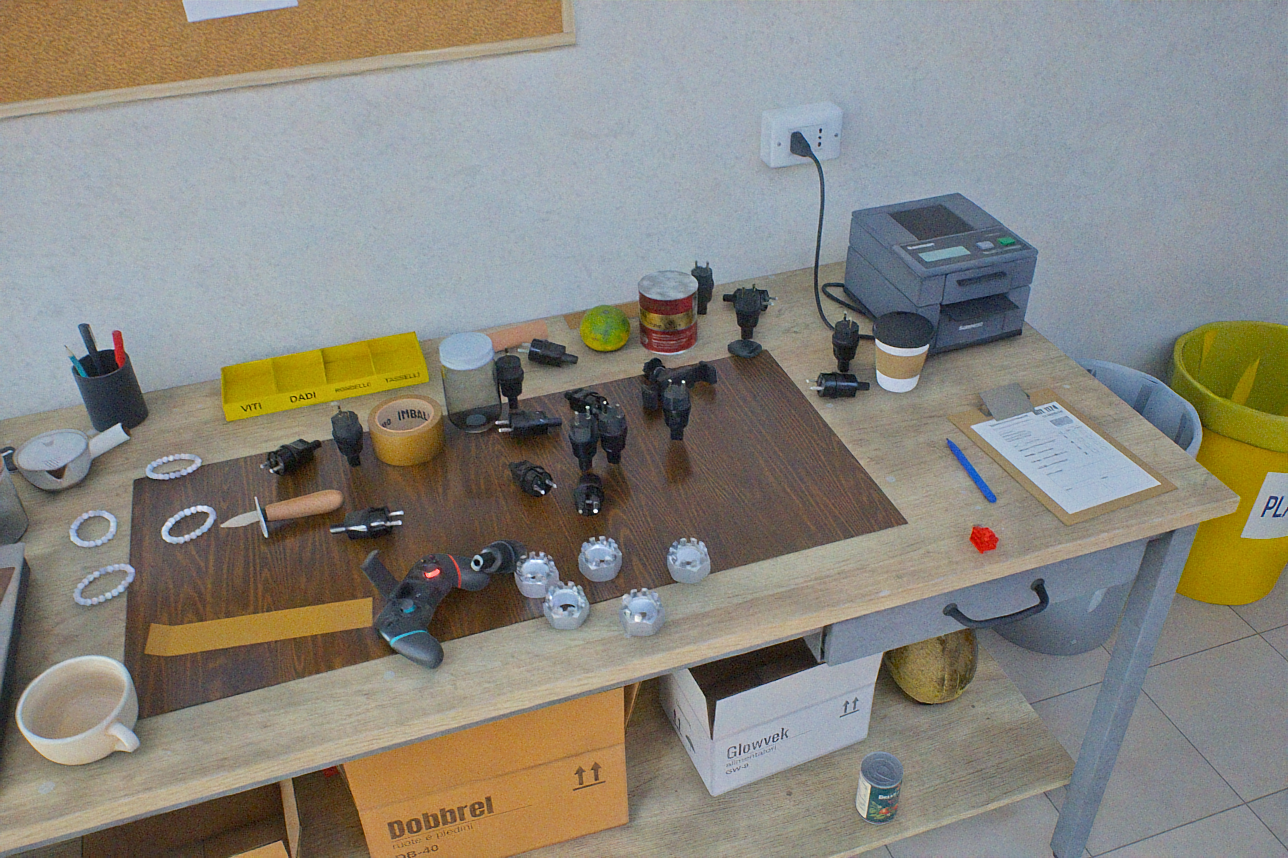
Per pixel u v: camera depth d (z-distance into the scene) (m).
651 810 1.836
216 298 1.688
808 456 1.539
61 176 1.521
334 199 1.660
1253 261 2.374
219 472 1.545
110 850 1.646
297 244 1.681
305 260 1.699
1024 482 1.481
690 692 1.792
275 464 1.521
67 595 1.359
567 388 1.695
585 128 1.725
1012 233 1.727
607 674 1.246
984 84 1.912
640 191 1.816
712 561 1.374
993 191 2.047
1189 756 2.133
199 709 1.211
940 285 1.657
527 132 1.698
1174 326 2.409
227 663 1.259
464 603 1.326
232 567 1.388
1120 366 2.273
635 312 1.870
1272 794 2.061
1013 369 1.705
